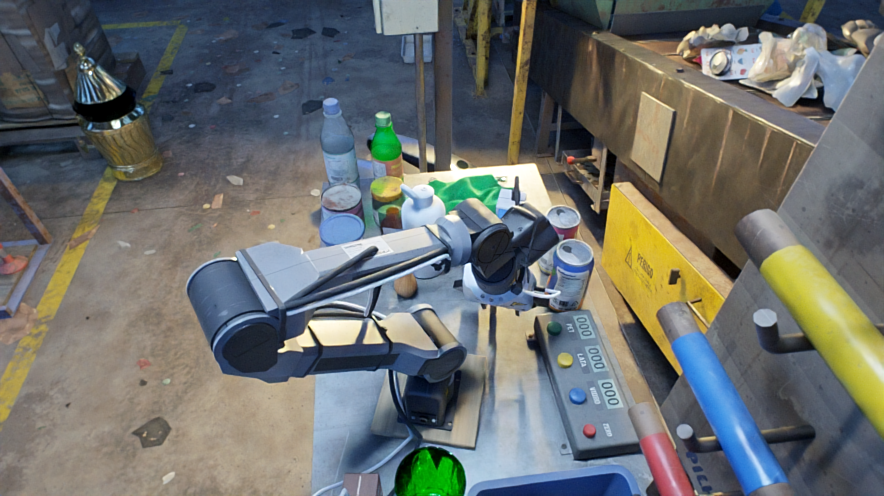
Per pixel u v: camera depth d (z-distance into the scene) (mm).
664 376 1778
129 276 2120
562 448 724
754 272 412
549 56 2300
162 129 2850
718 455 485
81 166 2630
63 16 2542
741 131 1117
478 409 756
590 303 902
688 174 1329
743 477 328
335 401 782
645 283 1558
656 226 1476
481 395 773
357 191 1001
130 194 2475
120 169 2491
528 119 2880
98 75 2246
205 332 439
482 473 707
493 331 865
